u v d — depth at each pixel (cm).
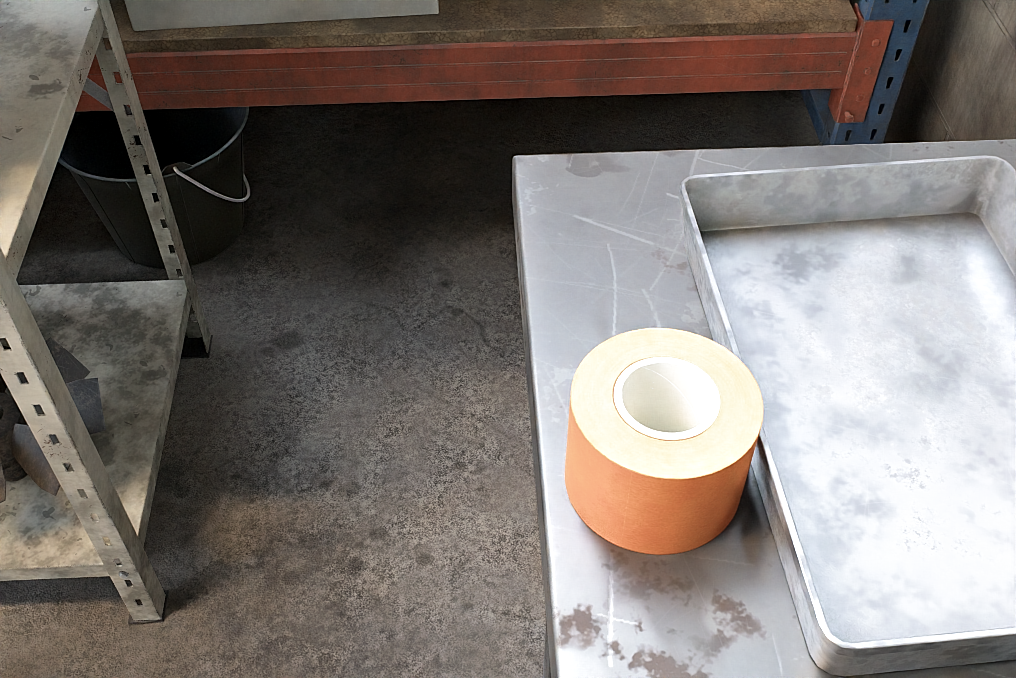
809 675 47.6
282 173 203.8
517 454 160.9
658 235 66.4
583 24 160.9
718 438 48.2
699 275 61.9
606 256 65.2
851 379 58.6
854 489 53.9
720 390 50.0
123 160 193.2
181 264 159.6
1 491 126.8
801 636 48.9
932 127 183.4
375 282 184.7
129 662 139.4
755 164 70.9
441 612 143.9
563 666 48.0
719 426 48.6
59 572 133.8
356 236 192.3
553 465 55.1
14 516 137.6
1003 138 159.5
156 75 162.6
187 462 160.1
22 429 133.1
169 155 197.4
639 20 161.6
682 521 49.5
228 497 156.0
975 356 59.7
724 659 48.2
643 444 48.0
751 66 166.4
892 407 57.3
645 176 70.1
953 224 66.8
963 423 56.6
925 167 65.0
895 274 63.9
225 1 157.7
